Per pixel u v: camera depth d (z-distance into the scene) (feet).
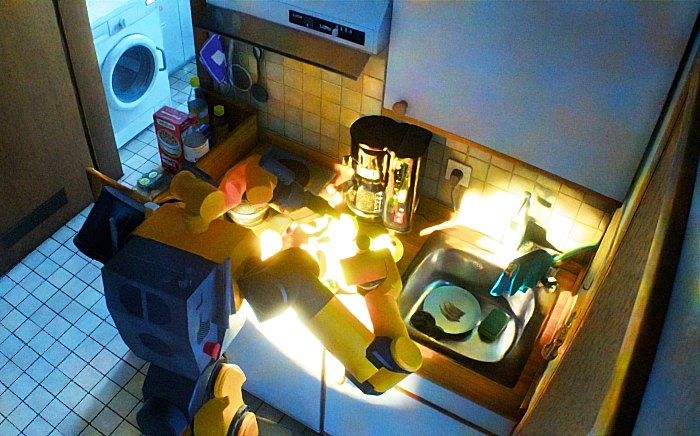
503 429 5.587
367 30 4.538
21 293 9.579
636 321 1.337
